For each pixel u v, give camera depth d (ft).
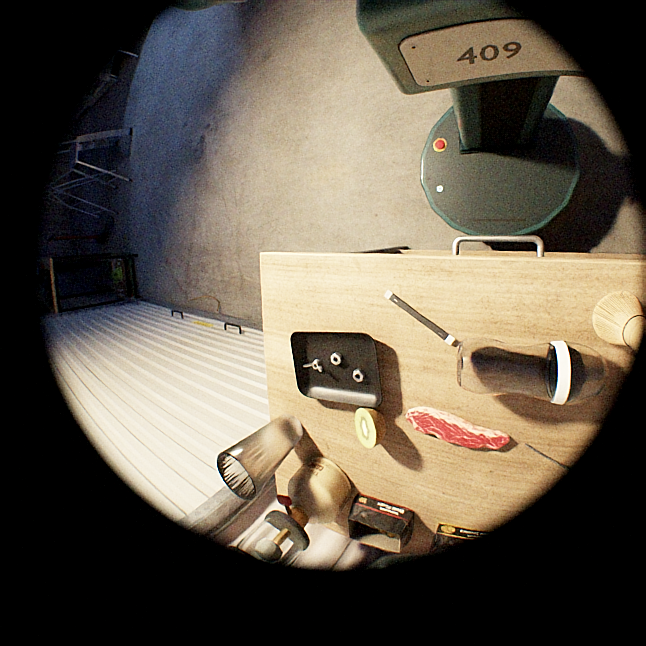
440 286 1.180
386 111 4.139
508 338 1.065
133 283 8.416
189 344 4.849
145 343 4.713
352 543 1.577
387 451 1.373
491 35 0.340
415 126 3.956
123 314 6.547
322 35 4.526
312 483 1.385
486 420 1.126
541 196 2.649
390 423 1.351
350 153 4.493
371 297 1.340
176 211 7.001
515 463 1.070
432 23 0.335
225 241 6.138
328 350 1.479
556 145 2.524
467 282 1.126
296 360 1.535
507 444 1.086
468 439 1.134
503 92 1.638
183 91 6.552
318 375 1.527
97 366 3.659
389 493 1.389
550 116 2.514
